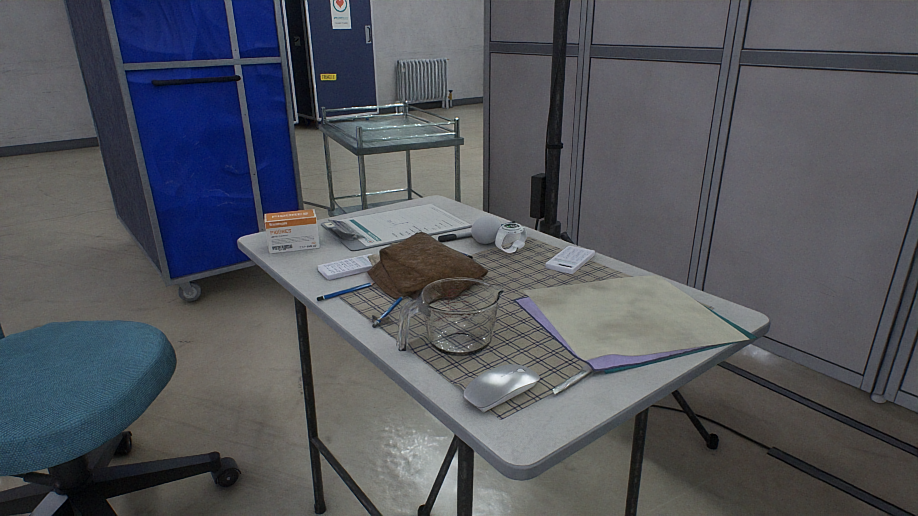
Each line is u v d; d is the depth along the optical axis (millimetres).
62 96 5983
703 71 2158
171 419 1926
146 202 2452
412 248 1142
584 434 717
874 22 1711
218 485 1649
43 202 4311
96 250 3380
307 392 1410
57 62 5875
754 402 1981
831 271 1971
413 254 1124
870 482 1635
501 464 676
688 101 2234
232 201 2662
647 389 801
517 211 3182
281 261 1245
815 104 1887
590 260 1231
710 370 2164
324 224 1462
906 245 1776
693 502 1573
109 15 2169
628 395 789
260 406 1987
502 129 3119
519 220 3187
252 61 2526
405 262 1108
